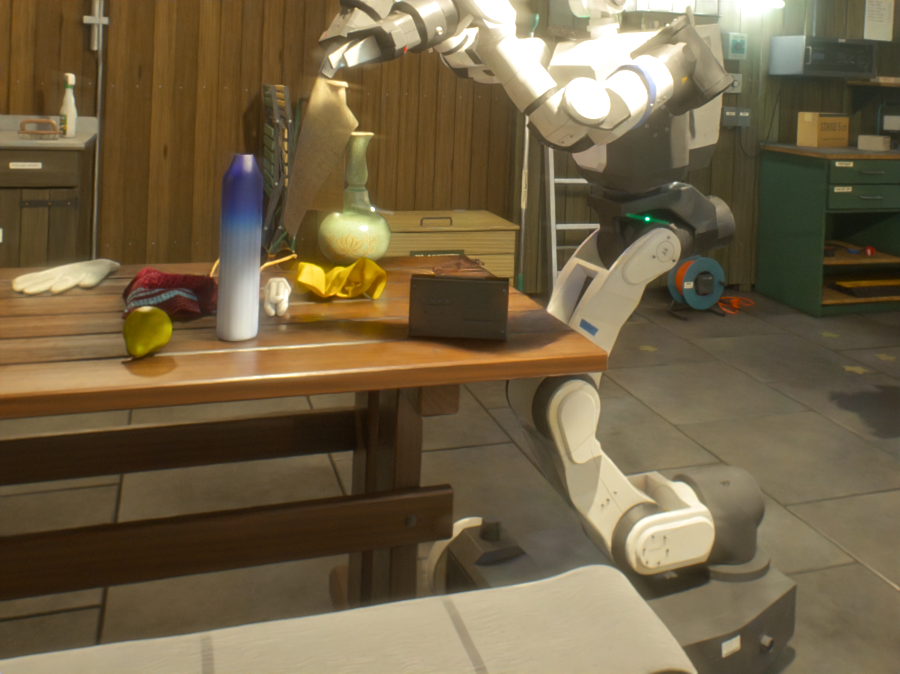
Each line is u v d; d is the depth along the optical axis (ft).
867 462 9.412
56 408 3.862
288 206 5.033
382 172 14.988
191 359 4.344
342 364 4.362
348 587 6.185
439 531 5.063
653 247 5.685
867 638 6.385
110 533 4.487
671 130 5.615
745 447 9.678
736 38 16.431
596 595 4.069
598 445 5.545
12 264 11.432
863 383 11.962
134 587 6.637
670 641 3.808
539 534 6.552
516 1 15.702
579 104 4.519
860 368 12.566
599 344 5.684
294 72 14.468
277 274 6.209
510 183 15.586
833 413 10.798
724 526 6.054
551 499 8.292
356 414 6.129
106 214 13.581
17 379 3.979
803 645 6.274
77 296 5.412
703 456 9.401
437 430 9.791
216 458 5.914
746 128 16.848
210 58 14.032
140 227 13.763
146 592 6.581
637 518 5.762
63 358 4.283
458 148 15.424
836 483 8.881
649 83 4.802
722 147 16.684
